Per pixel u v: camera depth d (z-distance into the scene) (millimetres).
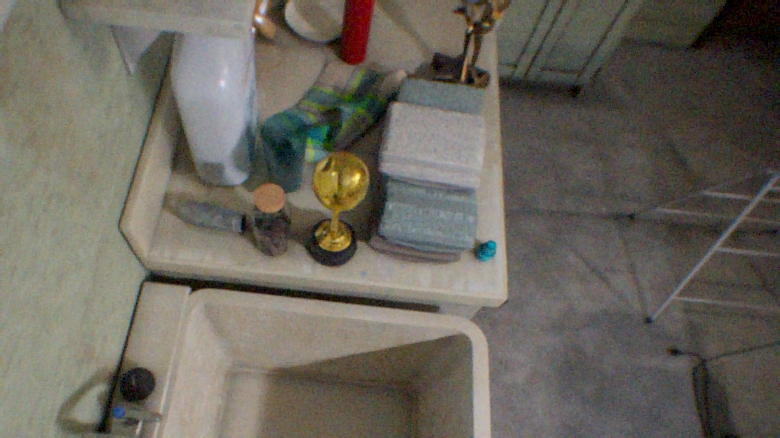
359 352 924
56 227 531
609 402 1648
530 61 1963
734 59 2303
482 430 727
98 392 682
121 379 714
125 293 738
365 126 859
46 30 475
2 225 442
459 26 994
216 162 762
